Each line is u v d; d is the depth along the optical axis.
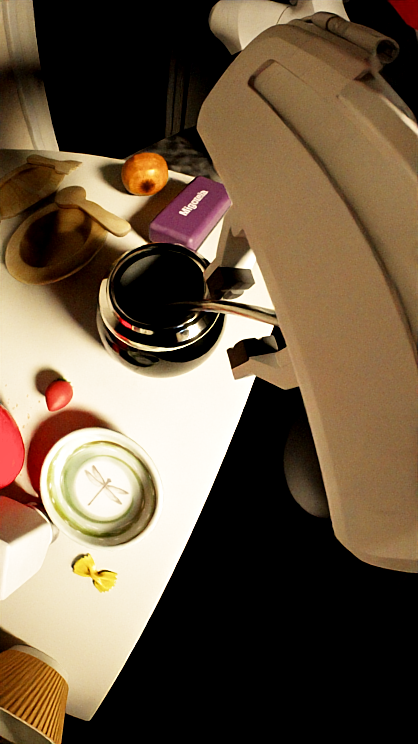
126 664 0.565
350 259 0.058
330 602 0.669
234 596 0.747
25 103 0.306
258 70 0.063
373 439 0.058
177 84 0.836
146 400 0.221
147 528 0.168
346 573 0.706
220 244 0.117
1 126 0.307
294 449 0.512
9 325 0.222
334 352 0.066
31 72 0.254
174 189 0.302
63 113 1.265
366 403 0.059
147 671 0.563
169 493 0.200
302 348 0.075
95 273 0.251
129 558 0.177
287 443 0.513
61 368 0.218
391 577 0.783
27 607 0.138
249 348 0.115
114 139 1.425
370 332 0.057
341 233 0.058
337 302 0.063
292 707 0.487
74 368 0.220
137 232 0.273
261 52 0.057
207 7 0.412
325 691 0.533
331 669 0.581
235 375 0.123
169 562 0.180
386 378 0.054
